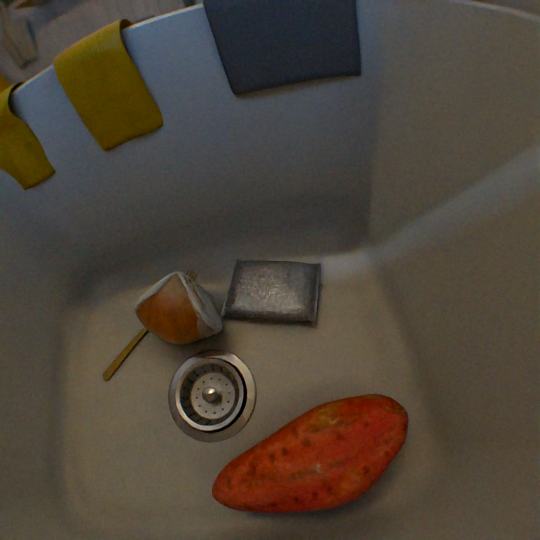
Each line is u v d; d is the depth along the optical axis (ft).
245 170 1.015
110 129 0.668
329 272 1.123
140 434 0.841
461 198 0.510
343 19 0.500
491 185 0.411
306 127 0.888
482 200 0.448
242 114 0.792
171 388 0.924
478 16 0.233
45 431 0.720
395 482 0.733
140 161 0.840
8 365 0.629
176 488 0.750
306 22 0.509
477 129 0.389
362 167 0.970
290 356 0.965
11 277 0.696
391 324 0.980
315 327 1.011
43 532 0.455
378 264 1.054
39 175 0.679
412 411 0.838
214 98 0.712
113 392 0.917
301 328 1.013
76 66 0.411
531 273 0.369
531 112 0.258
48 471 0.657
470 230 0.510
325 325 1.013
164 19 0.420
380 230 0.983
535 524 0.273
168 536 0.624
